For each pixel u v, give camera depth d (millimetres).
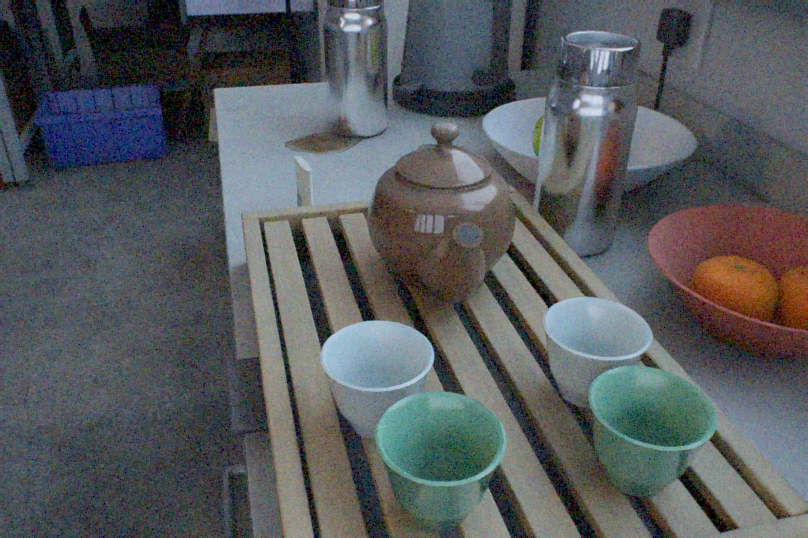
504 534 329
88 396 1724
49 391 1737
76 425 1638
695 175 810
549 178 617
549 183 619
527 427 447
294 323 471
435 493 300
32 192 2708
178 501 1455
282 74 3198
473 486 302
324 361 363
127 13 5513
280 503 337
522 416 456
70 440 1597
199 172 2897
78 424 1641
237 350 518
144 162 2977
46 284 2152
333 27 826
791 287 511
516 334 464
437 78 957
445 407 344
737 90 795
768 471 359
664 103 910
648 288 600
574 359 377
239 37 4901
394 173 492
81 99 3100
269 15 5538
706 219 607
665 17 853
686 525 335
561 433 387
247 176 786
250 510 395
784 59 724
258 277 510
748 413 469
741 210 611
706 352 525
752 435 451
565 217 622
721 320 495
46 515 1419
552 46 1222
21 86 3068
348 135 888
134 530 1392
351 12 814
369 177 789
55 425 1637
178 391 1745
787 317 515
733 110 805
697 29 835
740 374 503
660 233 576
